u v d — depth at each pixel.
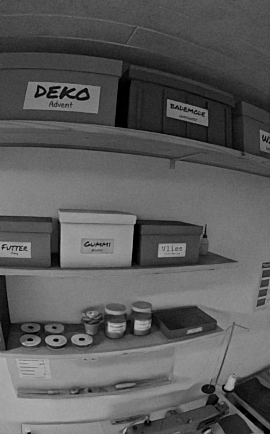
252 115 0.793
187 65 0.745
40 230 0.664
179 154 0.854
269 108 0.984
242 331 1.240
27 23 0.481
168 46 0.633
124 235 0.746
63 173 0.859
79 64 0.580
